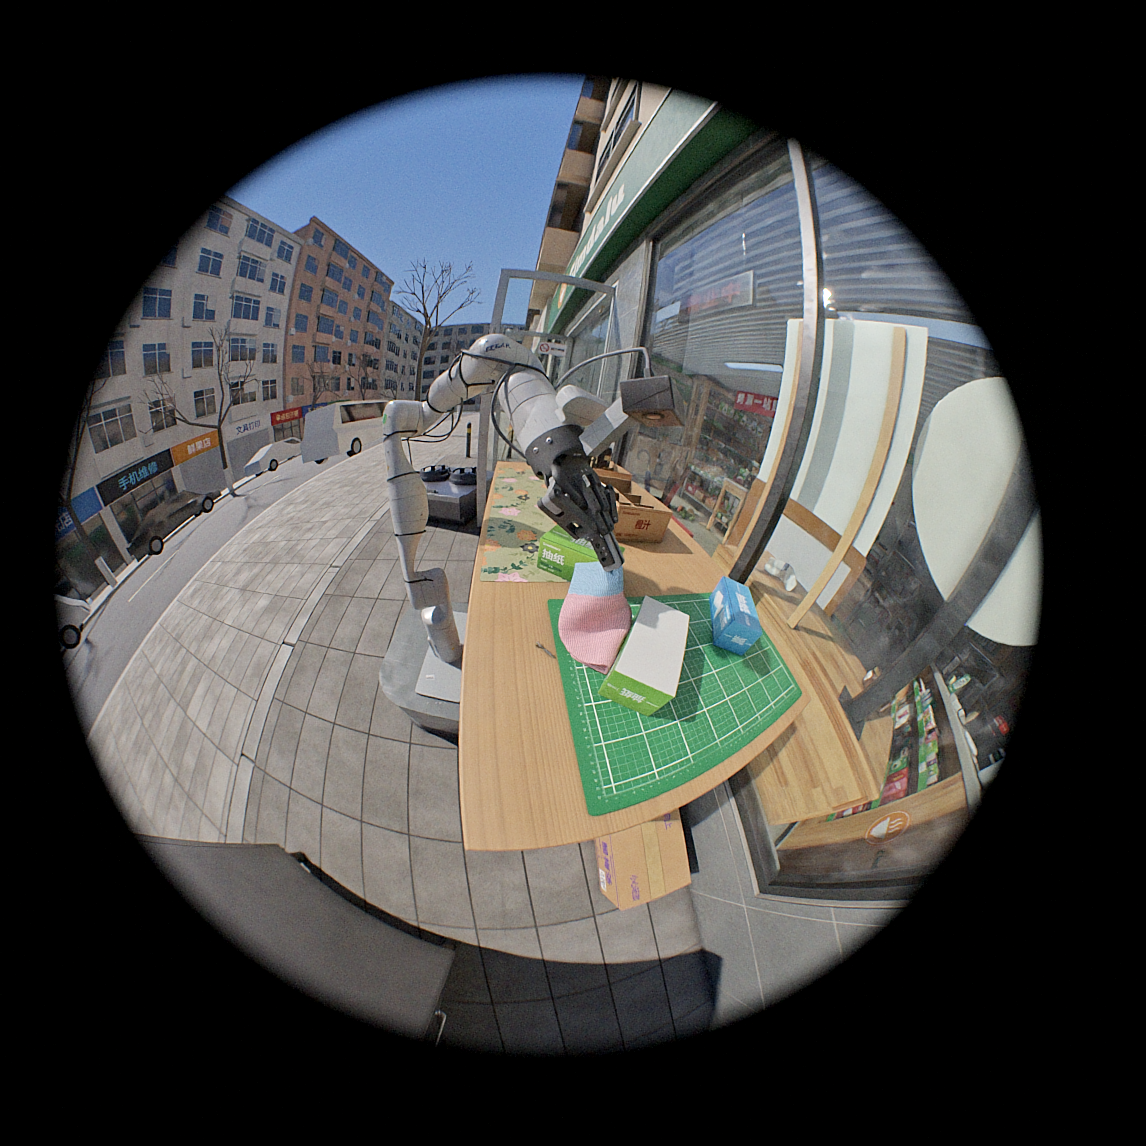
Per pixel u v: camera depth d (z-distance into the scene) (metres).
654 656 0.224
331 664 0.776
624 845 0.309
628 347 0.876
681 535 0.637
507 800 0.140
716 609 0.353
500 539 0.482
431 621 0.563
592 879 0.270
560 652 0.288
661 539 0.565
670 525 0.683
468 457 4.042
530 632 0.312
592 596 0.270
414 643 0.716
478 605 0.336
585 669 0.271
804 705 0.193
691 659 0.290
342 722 0.587
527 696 0.238
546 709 0.228
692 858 0.248
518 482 0.789
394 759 0.559
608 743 0.196
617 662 0.221
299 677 0.637
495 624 0.314
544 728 0.209
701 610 0.378
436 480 2.063
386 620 1.086
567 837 0.112
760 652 0.298
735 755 0.164
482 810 0.127
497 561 0.423
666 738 0.197
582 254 0.805
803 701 0.200
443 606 0.554
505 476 0.833
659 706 0.202
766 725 0.185
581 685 0.253
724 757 0.164
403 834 0.319
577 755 0.184
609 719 0.219
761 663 0.278
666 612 0.280
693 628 0.341
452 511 1.813
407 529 0.448
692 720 0.213
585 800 0.145
